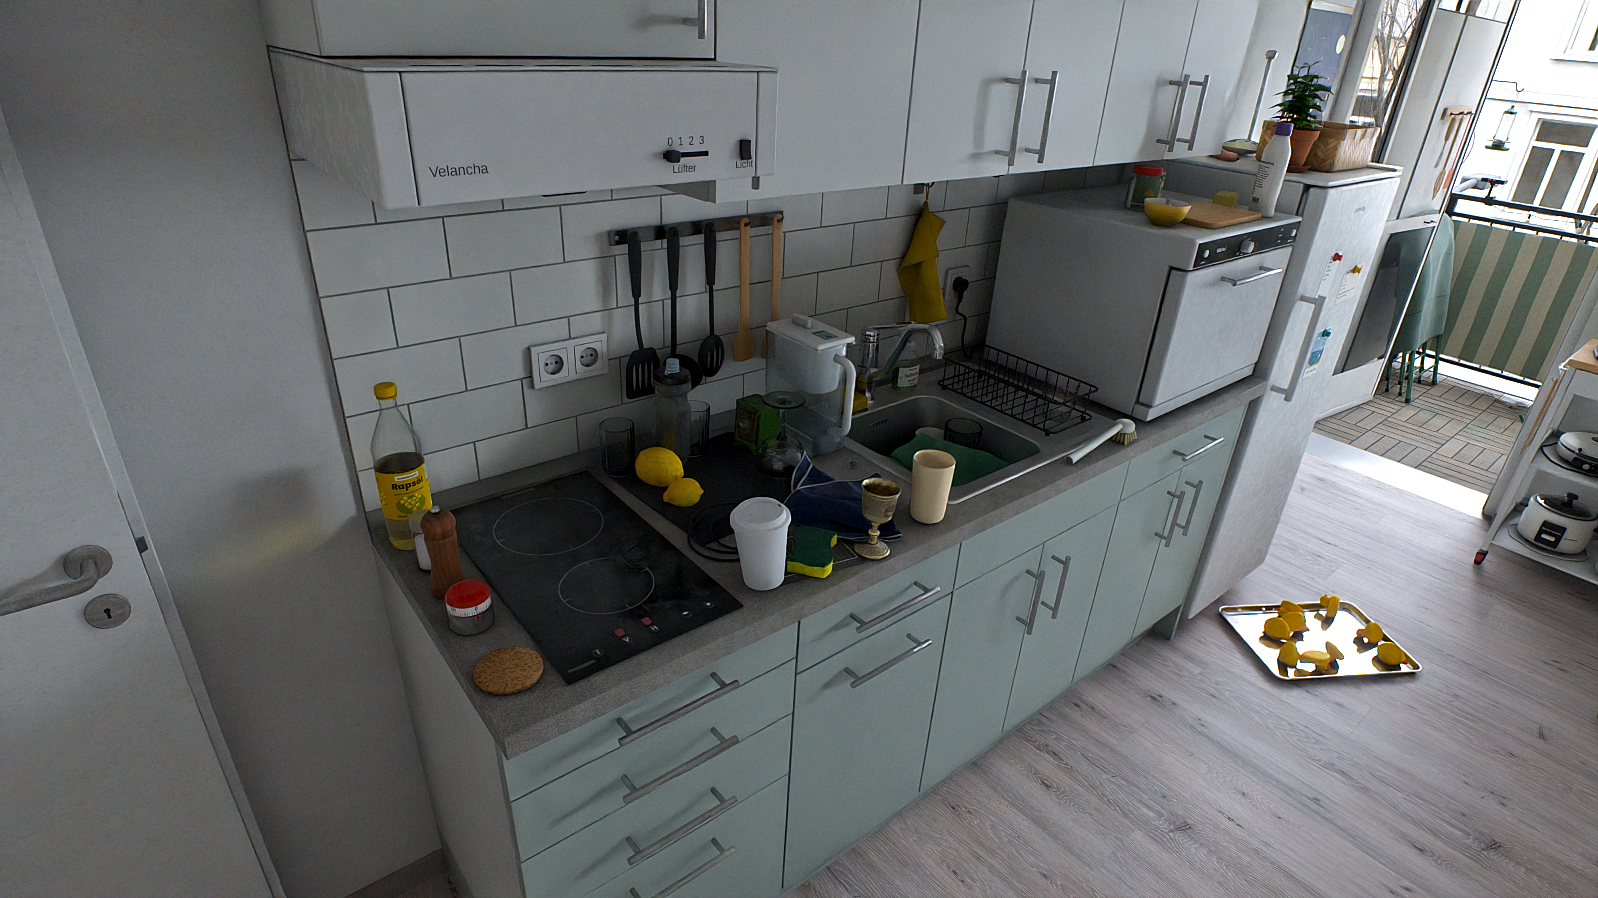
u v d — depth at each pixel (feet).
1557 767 7.343
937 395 6.688
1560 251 14.561
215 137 3.594
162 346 3.766
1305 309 7.362
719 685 4.120
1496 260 15.325
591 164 3.107
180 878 4.300
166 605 3.841
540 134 2.944
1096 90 5.658
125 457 3.837
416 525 4.169
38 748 3.634
